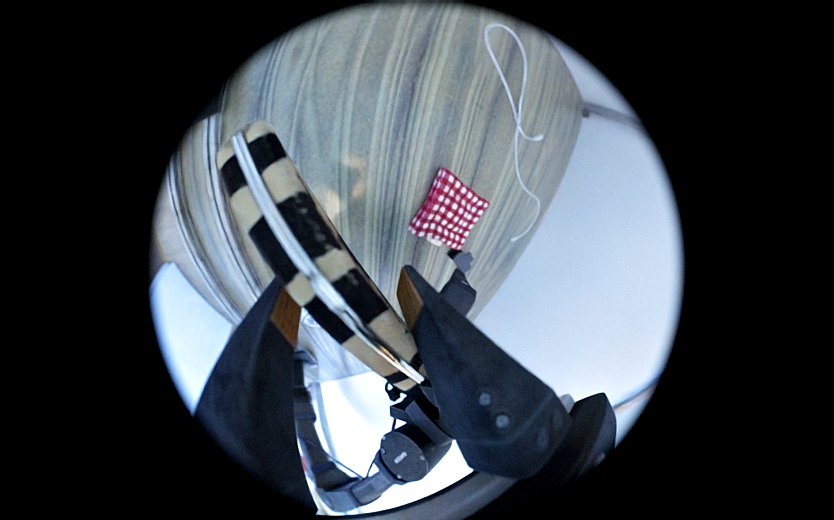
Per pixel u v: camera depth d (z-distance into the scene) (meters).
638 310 0.185
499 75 0.129
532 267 0.577
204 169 0.063
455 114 0.170
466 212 0.281
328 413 0.510
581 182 0.334
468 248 0.398
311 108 0.102
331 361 0.491
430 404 0.122
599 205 0.296
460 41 0.080
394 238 0.278
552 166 0.331
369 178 0.193
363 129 0.146
